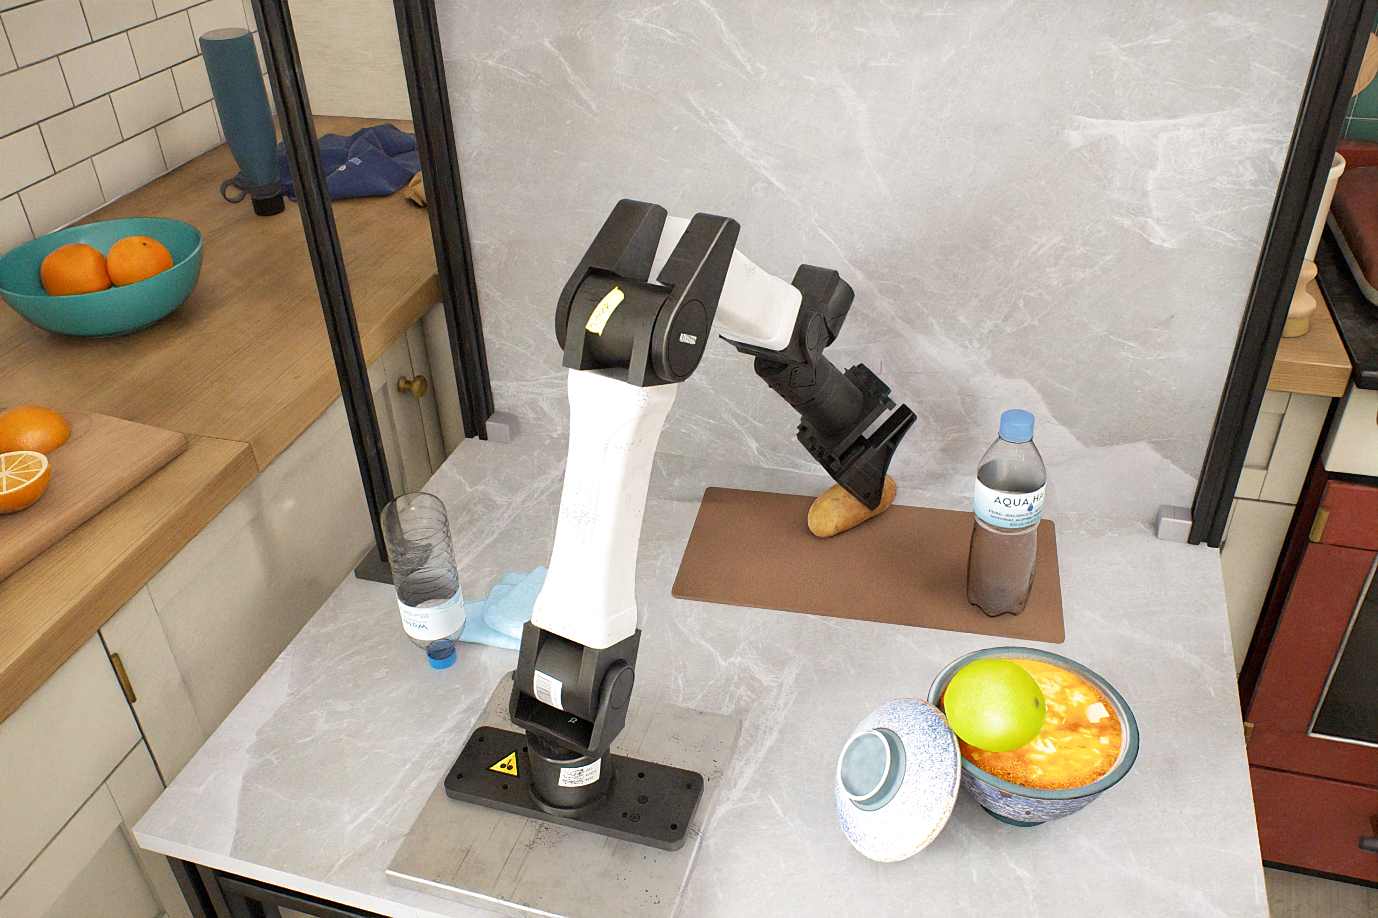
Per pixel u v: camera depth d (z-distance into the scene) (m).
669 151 1.121
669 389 0.792
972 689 0.800
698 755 0.922
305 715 0.996
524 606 1.075
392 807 0.908
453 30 1.119
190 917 1.211
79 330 1.310
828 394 1.069
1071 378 1.124
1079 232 1.043
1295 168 0.933
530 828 0.867
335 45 2.030
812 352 1.002
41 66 1.600
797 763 0.932
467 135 1.178
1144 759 0.924
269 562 1.283
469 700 1.004
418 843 0.859
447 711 0.994
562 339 0.787
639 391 0.763
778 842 0.868
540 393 1.335
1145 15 0.931
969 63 0.992
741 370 1.234
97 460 1.100
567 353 0.781
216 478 1.110
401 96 2.049
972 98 1.007
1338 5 0.862
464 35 1.119
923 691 0.995
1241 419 1.071
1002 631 1.049
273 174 1.661
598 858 0.842
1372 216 1.384
